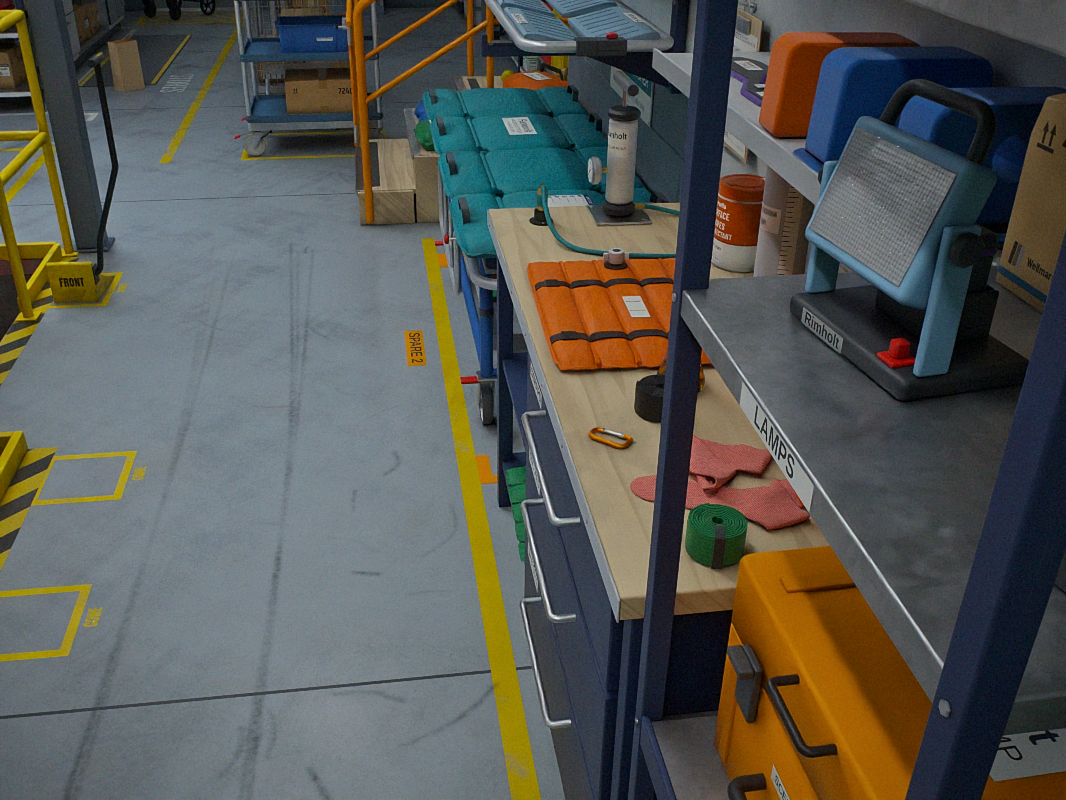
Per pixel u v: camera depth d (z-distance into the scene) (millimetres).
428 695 2386
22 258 4654
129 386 3642
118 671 2434
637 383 1730
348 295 4358
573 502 1687
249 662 2468
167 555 2818
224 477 3154
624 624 1412
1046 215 990
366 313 4204
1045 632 610
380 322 4132
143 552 2828
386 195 5048
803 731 1016
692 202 1003
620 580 1361
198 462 3224
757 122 1714
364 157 4918
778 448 813
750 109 1791
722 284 1062
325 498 3066
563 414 1737
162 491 3083
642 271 2231
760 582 1128
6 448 3147
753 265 2285
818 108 1459
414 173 5295
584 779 1746
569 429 1694
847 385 876
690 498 1521
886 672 1011
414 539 2900
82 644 2510
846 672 1010
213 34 9463
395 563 2805
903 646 628
